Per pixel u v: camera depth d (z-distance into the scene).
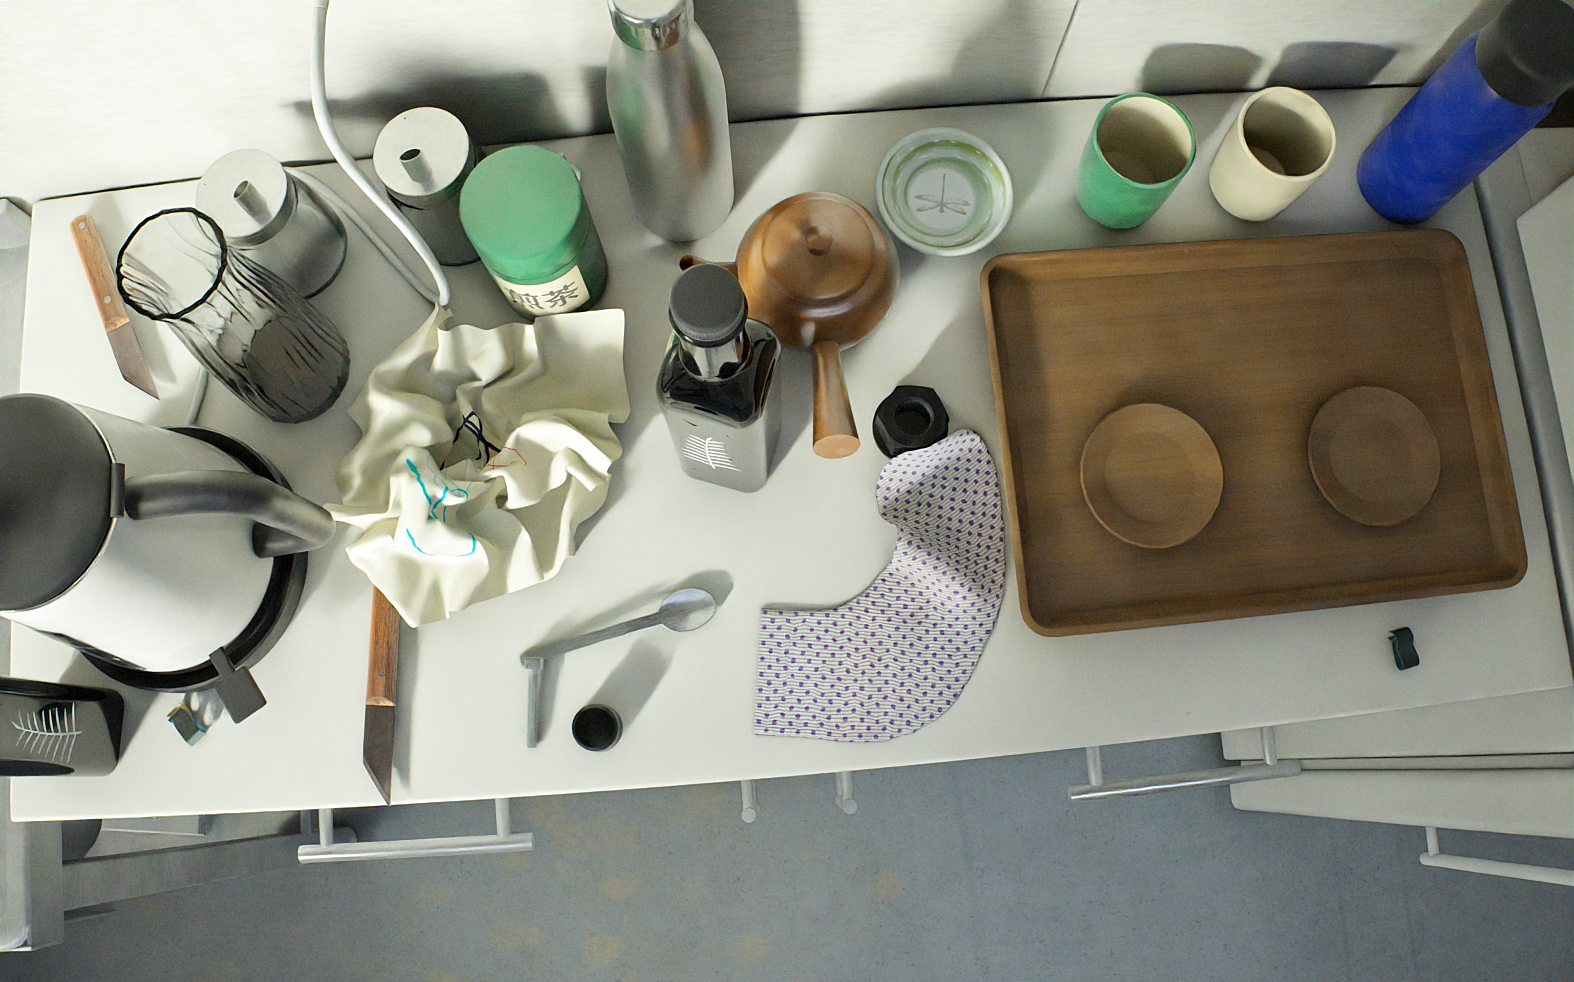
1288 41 0.870
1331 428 0.866
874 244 0.826
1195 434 0.861
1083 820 1.648
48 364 0.893
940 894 1.629
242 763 0.834
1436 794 1.064
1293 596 0.847
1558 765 0.894
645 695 0.844
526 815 1.651
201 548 0.741
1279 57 0.892
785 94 0.902
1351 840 1.639
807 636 0.848
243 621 0.813
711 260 0.906
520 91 0.863
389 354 0.843
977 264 0.905
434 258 0.768
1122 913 1.622
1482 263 0.906
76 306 0.902
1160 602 0.849
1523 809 0.925
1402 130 0.838
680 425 0.731
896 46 0.849
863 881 1.633
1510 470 0.851
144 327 0.898
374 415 0.847
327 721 0.840
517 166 0.787
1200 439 0.860
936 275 0.903
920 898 1.628
